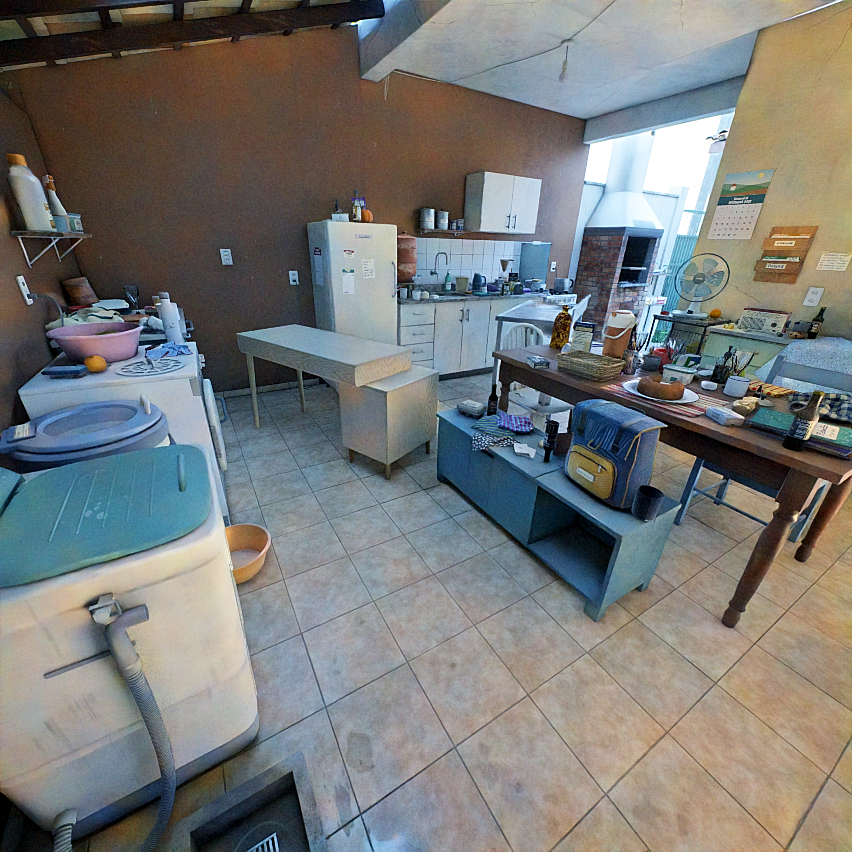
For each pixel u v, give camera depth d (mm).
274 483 2365
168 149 2784
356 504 2196
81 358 1636
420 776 1079
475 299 3921
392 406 2211
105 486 892
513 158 4195
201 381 1944
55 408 1436
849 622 1570
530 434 2029
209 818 905
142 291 3013
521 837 972
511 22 2586
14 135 2069
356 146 3385
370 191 3583
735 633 1511
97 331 1825
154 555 733
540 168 4414
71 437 1121
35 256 1969
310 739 1152
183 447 1078
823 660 1419
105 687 789
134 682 756
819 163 2473
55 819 854
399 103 3429
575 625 1525
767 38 2563
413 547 1896
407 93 3431
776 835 988
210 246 3125
